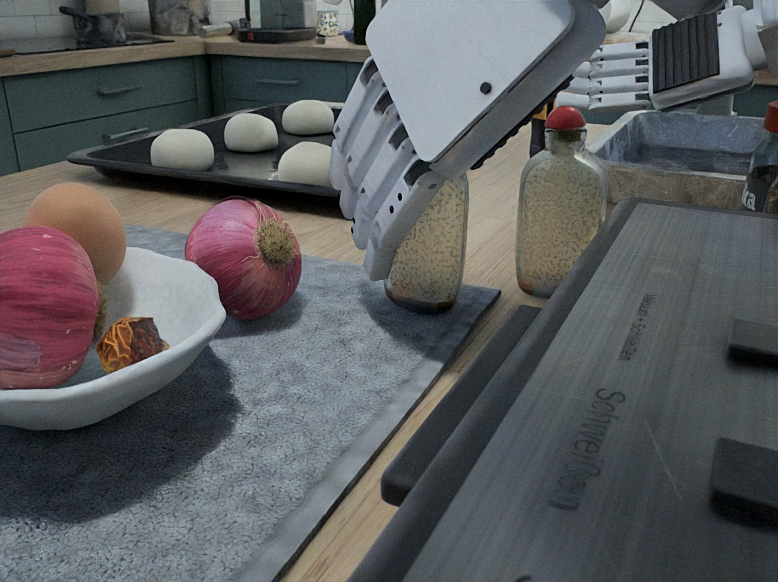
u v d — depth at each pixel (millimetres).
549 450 157
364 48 2205
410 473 177
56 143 2023
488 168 733
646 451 156
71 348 267
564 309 228
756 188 440
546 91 270
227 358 344
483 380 220
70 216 300
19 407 229
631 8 2388
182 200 615
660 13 2355
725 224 310
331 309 398
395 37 305
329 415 299
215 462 269
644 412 171
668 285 245
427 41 291
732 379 186
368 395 314
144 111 2298
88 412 241
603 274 254
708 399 177
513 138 882
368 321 384
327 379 326
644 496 142
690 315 222
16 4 2468
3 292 254
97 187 653
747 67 607
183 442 280
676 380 185
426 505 141
